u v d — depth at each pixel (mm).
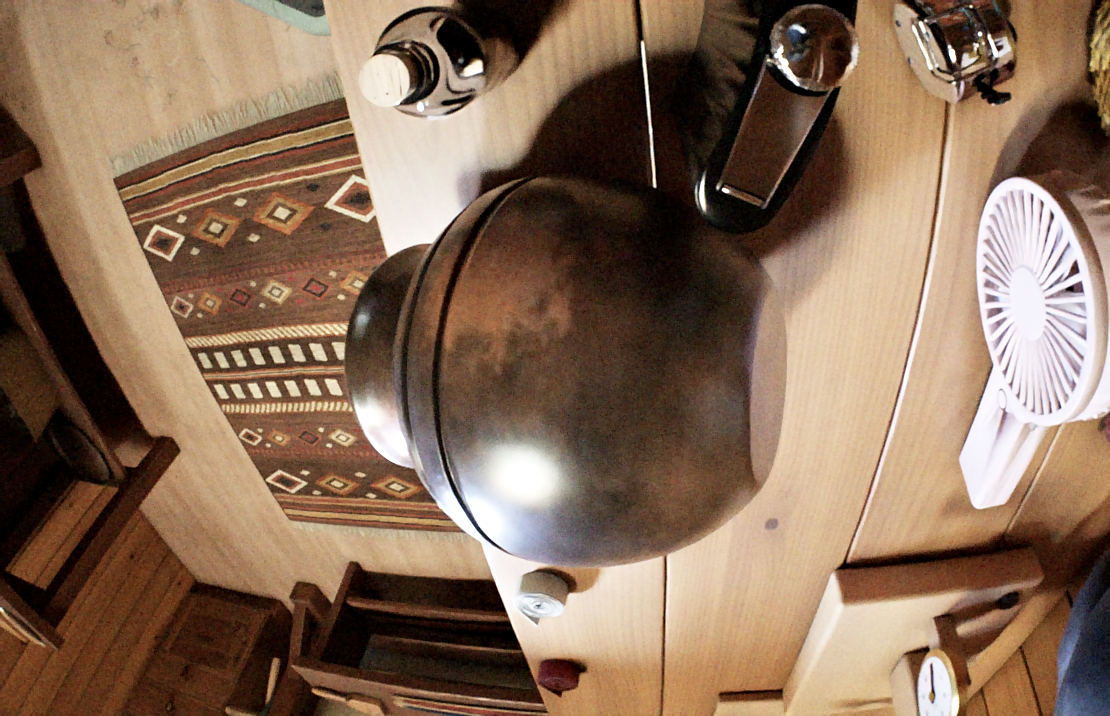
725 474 159
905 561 378
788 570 396
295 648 1841
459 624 1634
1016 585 333
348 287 1164
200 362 1368
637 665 513
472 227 173
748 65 112
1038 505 328
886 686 440
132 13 840
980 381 279
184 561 2132
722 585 416
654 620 457
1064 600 391
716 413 152
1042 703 385
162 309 1288
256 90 934
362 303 220
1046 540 349
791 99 109
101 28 858
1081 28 160
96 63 907
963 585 344
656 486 154
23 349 1148
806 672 433
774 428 194
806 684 442
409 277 224
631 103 229
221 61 902
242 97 944
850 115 215
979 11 142
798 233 251
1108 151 188
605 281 152
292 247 1124
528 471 155
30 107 973
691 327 151
